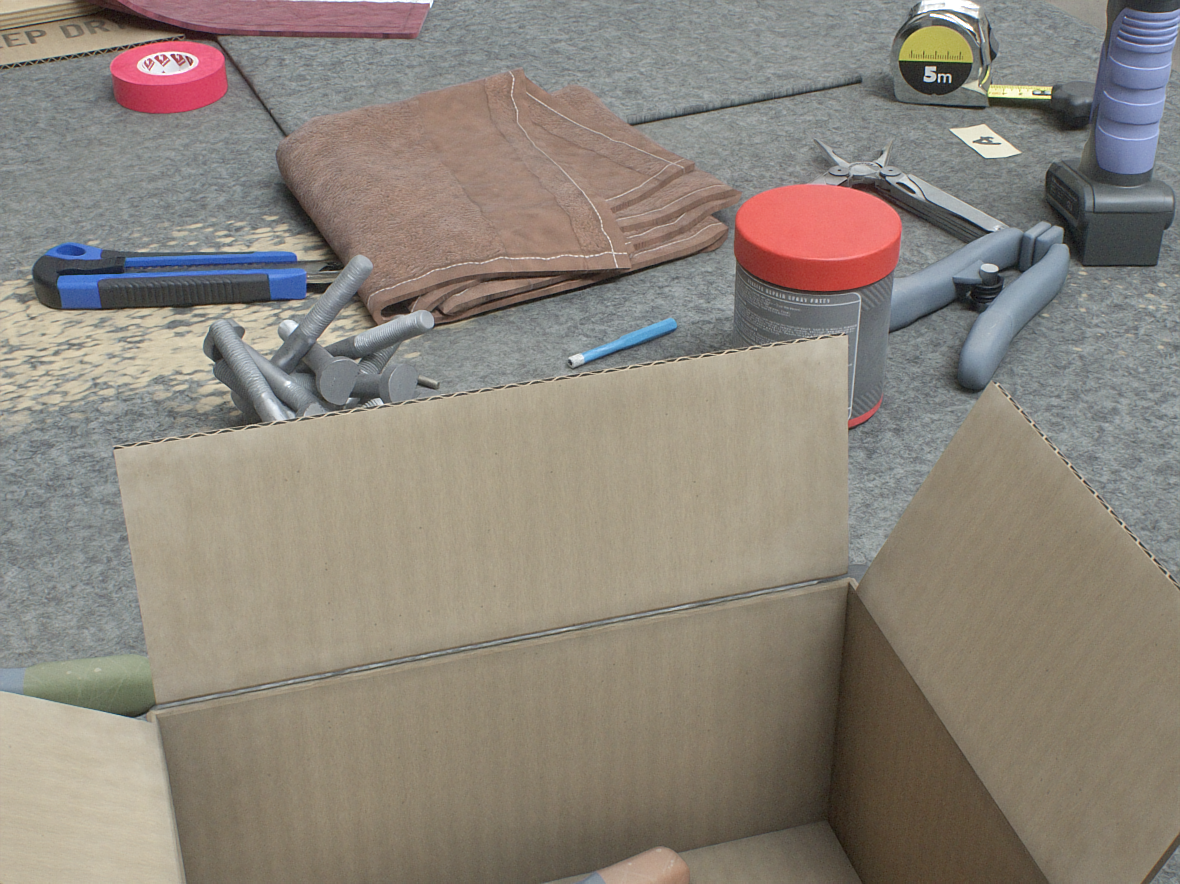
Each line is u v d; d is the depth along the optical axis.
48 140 1.169
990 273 0.972
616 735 0.623
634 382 0.567
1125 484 0.856
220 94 1.220
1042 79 1.241
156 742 0.553
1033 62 1.265
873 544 0.819
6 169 1.134
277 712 0.577
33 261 1.038
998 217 1.077
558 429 0.566
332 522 0.557
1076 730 0.512
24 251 1.047
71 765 0.526
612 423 0.570
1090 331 0.969
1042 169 1.128
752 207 0.876
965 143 1.159
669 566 0.594
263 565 0.555
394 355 0.953
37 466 0.872
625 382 0.567
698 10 1.332
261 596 0.559
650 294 1.004
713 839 0.664
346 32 1.291
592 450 0.572
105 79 1.248
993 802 0.534
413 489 0.560
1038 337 0.965
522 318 0.983
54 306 0.990
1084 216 1.010
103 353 0.955
